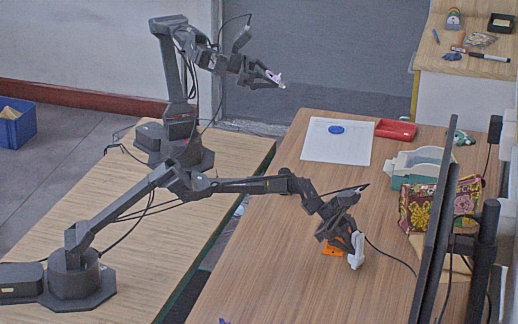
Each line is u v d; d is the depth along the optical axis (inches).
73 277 87.13
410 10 164.89
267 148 116.00
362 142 115.06
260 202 102.37
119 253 95.55
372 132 117.41
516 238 78.12
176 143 109.92
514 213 83.34
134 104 184.19
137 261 94.37
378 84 173.10
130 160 112.73
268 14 172.73
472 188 97.11
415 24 165.82
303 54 174.50
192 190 85.84
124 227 99.81
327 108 178.24
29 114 173.54
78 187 106.96
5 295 87.92
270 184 87.64
